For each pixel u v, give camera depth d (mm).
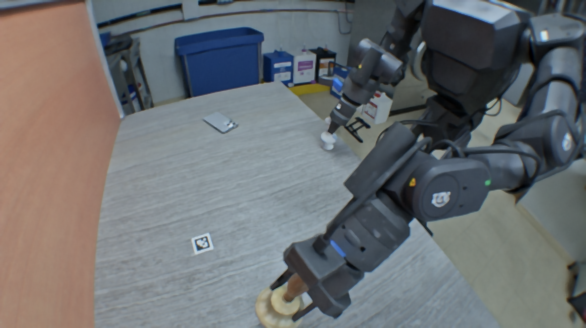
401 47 646
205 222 535
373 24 2109
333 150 750
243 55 2081
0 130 203
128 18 1695
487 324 323
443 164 198
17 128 246
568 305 761
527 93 3391
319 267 196
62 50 411
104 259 427
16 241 200
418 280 427
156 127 836
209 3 1993
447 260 455
